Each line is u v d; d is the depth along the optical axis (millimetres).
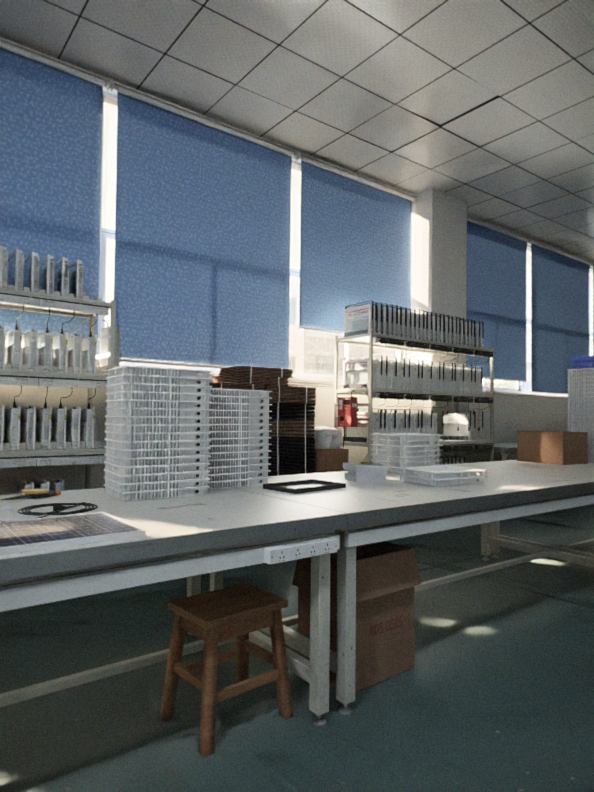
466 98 4613
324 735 1836
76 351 3729
